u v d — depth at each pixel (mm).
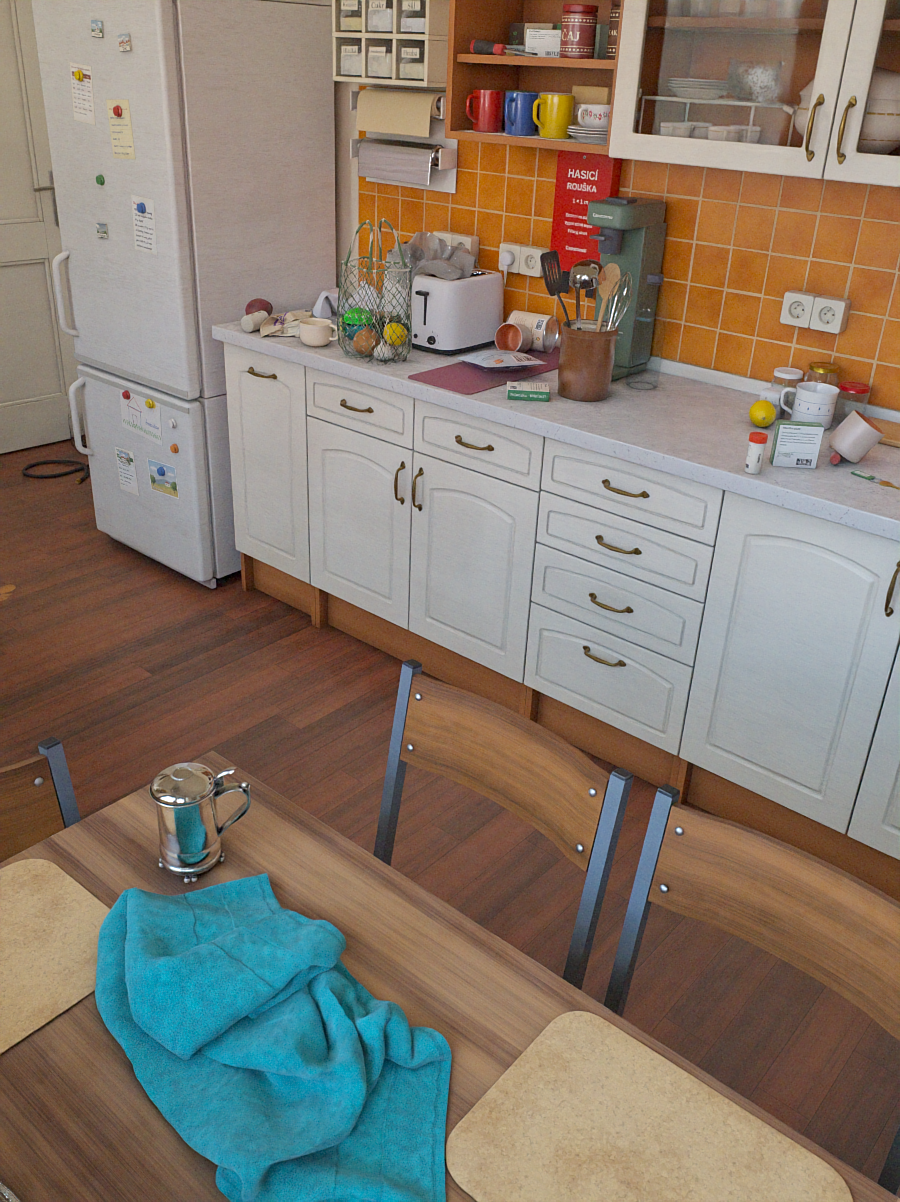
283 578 3283
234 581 3444
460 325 2767
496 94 2551
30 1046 947
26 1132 872
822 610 2048
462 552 2648
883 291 2323
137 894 1063
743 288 2532
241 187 2943
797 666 2125
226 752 2604
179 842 1117
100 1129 877
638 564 2302
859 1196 852
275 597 3346
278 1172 832
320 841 1210
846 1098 1793
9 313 4231
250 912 1071
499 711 1376
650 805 2485
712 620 2223
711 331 2623
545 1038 971
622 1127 896
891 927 1081
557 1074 939
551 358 2791
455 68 2546
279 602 3325
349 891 1139
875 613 1979
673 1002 1963
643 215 2478
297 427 2913
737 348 2592
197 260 2912
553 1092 923
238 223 2975
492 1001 1014
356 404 2726
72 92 2922
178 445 3150
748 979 2020
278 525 3119
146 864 1164
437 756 1446
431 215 3083
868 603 1985
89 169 2989
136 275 3007
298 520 3047
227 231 2955
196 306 2975
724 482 2075
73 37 2840
